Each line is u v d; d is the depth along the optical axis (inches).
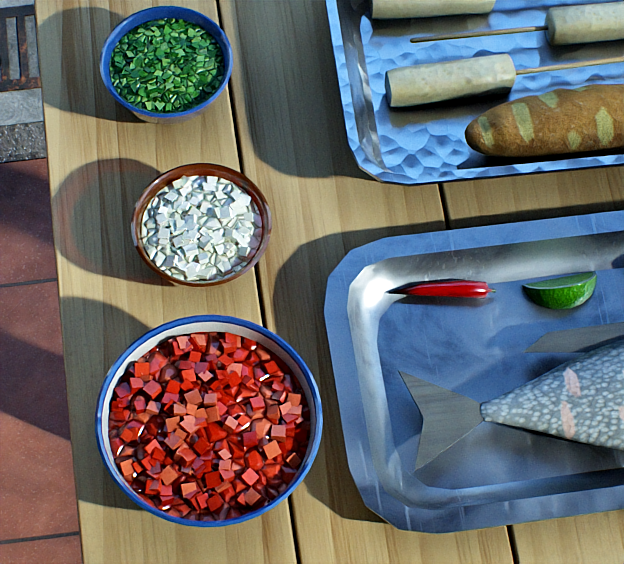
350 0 49.25
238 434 41.32
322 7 49.77
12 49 84.47
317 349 44.89
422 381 43.73
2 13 85.36
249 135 47.77
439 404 43.42
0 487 74.29
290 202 46.84
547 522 42.87
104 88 48.37
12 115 82.77
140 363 42.03
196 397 41.44
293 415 41.56
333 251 46.19
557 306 45.28
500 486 43.18
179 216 44.94
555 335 44.41
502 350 44.91
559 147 46.31
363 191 47.04
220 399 41.66
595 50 49.25
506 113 46.24
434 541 42.60
